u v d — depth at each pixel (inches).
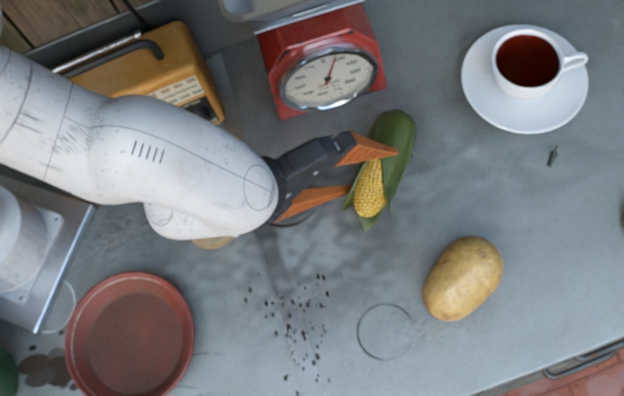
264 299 32.32
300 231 33.30
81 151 19.41
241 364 31.33
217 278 33.11
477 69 34.45
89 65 30.15
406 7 37.20
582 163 32.17
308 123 35.46
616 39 34.36
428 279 29.43
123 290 33.32
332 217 33.30
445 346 30.10
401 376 29.94
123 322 32.93
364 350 30.59
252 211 21.86
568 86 33.30
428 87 35.09
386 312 31.13
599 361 37.98
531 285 30.44
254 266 33.02
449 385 29.43
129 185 19.41
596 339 29.04
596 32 34.71
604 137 32.47
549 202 31.74
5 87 17.62
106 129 18.96
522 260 30.94
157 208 22.89
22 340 33.58
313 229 33.23
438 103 34.65
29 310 33.45
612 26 34.69
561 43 34.06
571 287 30.09
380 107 35.11
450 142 33.74
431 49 35.92
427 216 32.51
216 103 34.41
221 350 31.73
